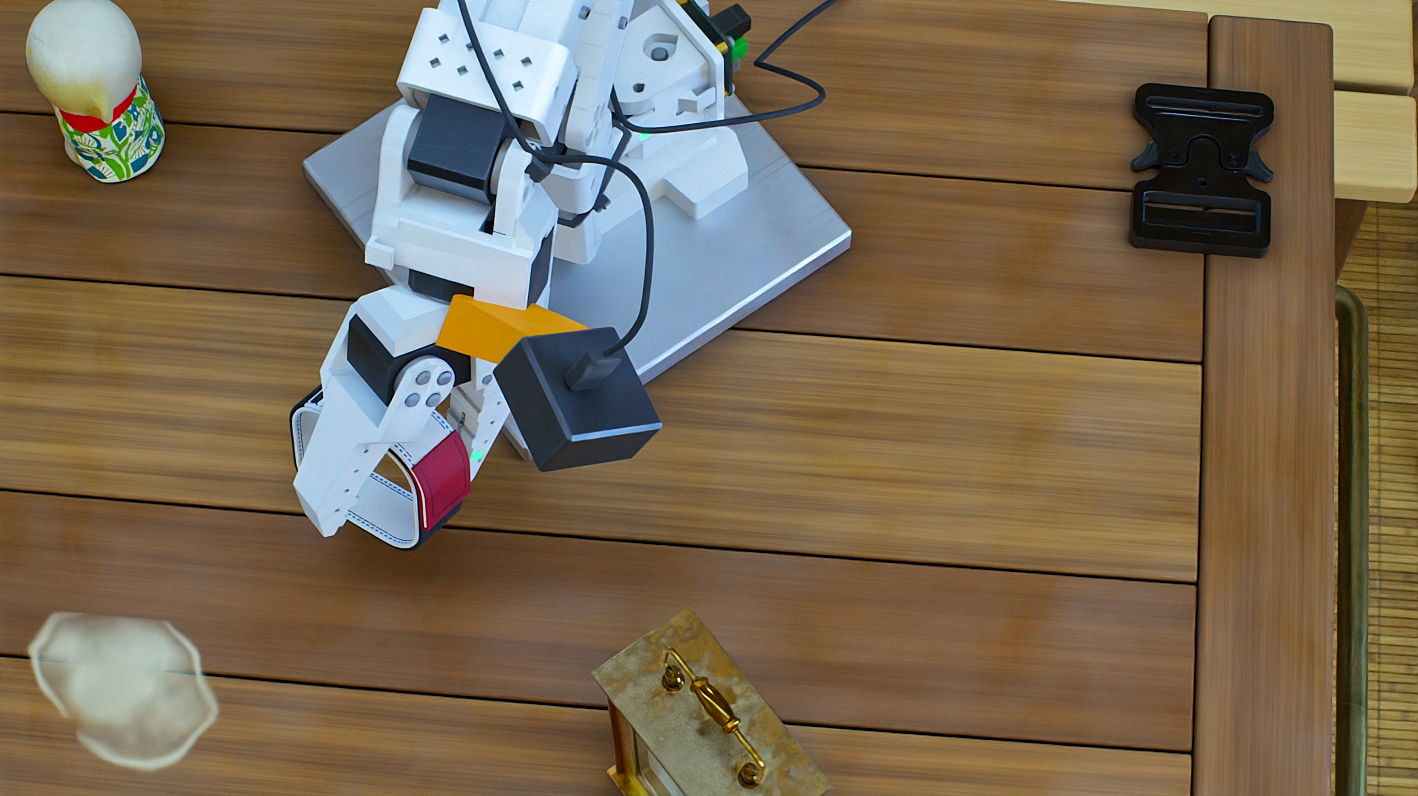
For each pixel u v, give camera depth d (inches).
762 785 40.39
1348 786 49.59
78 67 46.55
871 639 46.37
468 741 45.68
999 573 46.81
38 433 47.80
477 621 46.50
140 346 48.43
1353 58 64.23
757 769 40.10
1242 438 47.74
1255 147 49.92
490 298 41.33
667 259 48.39
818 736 45.71
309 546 47.01
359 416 42.41
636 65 46.52
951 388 48.11
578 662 46.22
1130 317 48.64
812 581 46.76
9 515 47.22
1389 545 77.69
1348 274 80.95
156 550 46.98
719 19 46.88
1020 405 47.98
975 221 49.36
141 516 47.22
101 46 46.62
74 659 46.19
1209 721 45.79
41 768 45.47
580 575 46.81
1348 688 50.31
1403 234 81.48
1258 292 48.81
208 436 47.77
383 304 41.82
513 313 41.08
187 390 48.11
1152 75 50.49
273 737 45.70
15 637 46.37
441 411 47.95
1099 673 46.13
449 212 41.05
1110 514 47.20
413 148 40.19
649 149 48.03
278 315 48.66
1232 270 48.97
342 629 46.44
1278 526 47.11
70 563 46.89
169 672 46.10
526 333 40.28
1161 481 47.43
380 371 41.94
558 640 46.37
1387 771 75.15
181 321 48.62
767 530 47.11
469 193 40.53
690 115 48.00
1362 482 51.87
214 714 45.85
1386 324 80.37
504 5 40.85
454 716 45.84
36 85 50.46
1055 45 50.73
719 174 48.36
